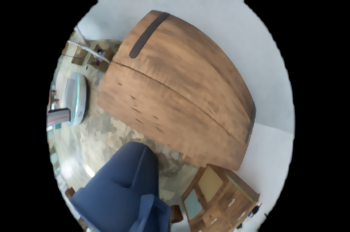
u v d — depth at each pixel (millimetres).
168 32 194
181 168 893
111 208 120
